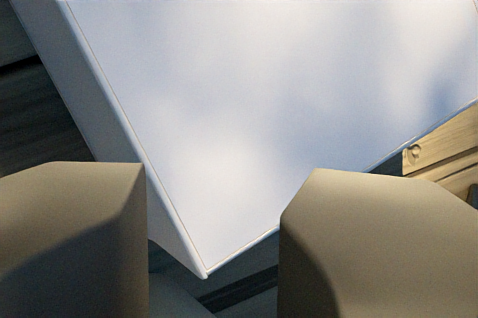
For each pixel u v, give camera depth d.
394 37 0.300
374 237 0.108
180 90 0.279
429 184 0.130
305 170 0.297
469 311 0.091
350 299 0.092
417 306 0.091
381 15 0.297
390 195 0.124
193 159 0.284
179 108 0.280
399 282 0.096
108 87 0.272
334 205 0.119
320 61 0.293
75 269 0.107
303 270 0.104
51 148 0.335
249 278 0.370
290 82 0.290
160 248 0.355
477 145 0.395
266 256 0.371
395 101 0.304
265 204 0.295
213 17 0.279
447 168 0.392
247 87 0.286
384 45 0.299
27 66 0.331
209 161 0.286
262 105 0.289
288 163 0.295
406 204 0.121
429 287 0.095
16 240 0.104
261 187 0.293
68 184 0.125
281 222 0.112
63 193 0.121
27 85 0.329
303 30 0.289
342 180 0.130
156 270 0.356
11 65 0.339
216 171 0.287
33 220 0.110
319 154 0.298
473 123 0.392
